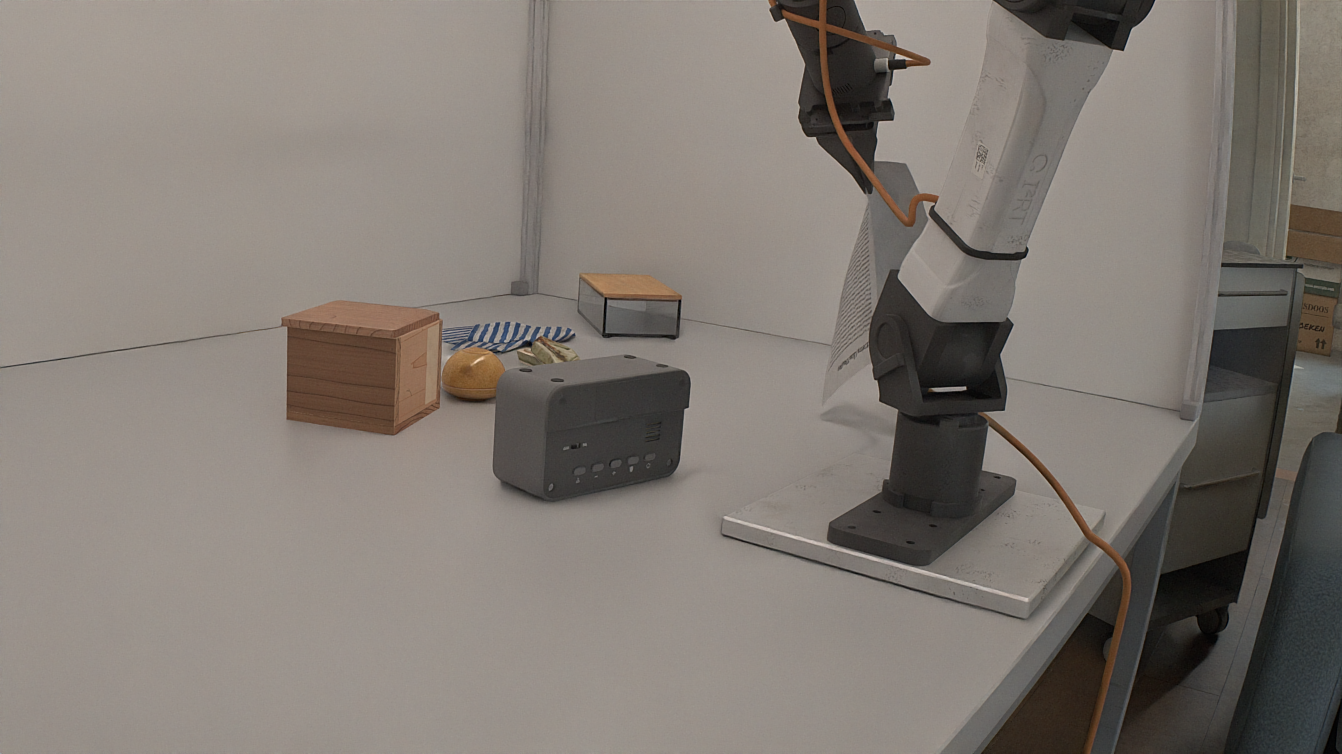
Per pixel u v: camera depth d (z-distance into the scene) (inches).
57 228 46.25
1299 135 231.37
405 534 29.08
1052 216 45.36
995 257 25.93
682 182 59.04
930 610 24.22
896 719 19.56
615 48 60.89
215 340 51.73
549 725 19.86
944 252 26.82
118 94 47.15
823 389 45.11
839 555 26.72
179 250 50.53
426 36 58.65
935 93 48.60
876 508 28.33
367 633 23.47
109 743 18.80
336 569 26.76
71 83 45.56
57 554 26.93
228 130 51.27
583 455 31.93
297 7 52.74
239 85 51.27
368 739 19.34
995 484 30.10
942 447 27.43
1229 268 77.85
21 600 24.26
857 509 28.28
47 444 35.58
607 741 19.28
